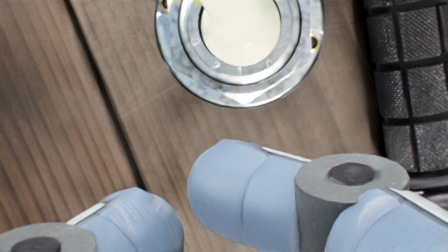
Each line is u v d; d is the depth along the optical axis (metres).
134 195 0.136
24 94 0.313
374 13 0.287
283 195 0.114
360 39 0.309
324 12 0.280
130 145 0.316
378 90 0.296
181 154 0.316
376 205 0.103
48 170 0.317
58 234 0.124
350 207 0.106
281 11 0.266
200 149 0.316
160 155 0.316
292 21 0.266
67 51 0.311
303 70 0.282
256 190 0.117
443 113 0.284
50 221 0.320
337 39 0.309
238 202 0.119
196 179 0.125
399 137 0.288
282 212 0.114
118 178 0.317
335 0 0.307
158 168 0.317
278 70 0.274
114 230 0.127
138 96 0.313
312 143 0.315
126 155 0.318
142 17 0.309
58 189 0.318
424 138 0.283
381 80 0.290
